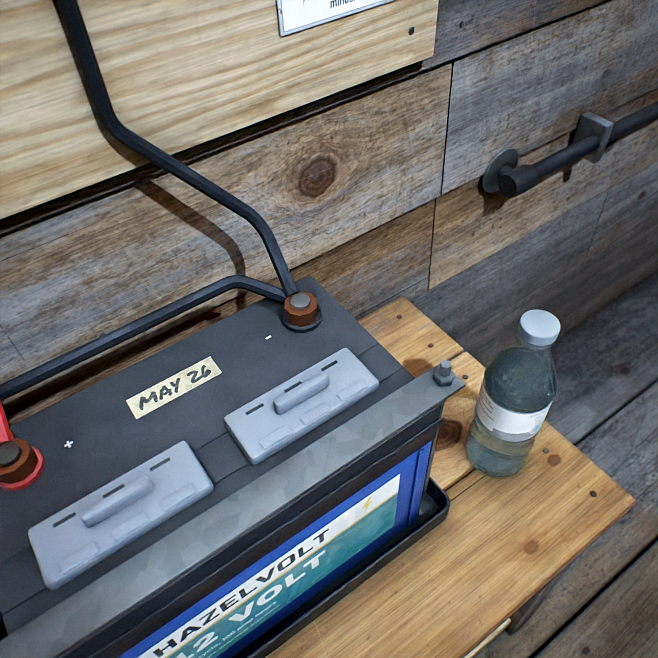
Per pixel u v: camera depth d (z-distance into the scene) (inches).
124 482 14.57
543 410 19.75
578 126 30.31
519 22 23.19
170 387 17.04
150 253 19.72
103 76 14.60
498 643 33.94
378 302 29.78
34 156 14.80
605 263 45.88
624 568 37.60
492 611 19.95
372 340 17.93
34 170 15.01
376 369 17.17
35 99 14.01
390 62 19.71
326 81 18.65
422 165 25.19
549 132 29.34
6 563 13.78
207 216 20.20
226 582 15.03
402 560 21.24
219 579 14.66
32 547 14.02
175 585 13.42
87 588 13.15
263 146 19.88
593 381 46.07
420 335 28.44
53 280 18.22
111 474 15.24
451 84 23.40
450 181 26.96
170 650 15.57
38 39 13.28
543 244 37.23
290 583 17.91
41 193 15.48
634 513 38.77
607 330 49.53
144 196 18.37
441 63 22.03
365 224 25.24
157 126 16.24
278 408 15.41
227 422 15.66
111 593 13.06
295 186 21.72
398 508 19.72
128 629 13.35
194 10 14.91
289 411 15.78
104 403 16.78
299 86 18.17
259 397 16.16
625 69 30.05
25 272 17.53
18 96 13.75
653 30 29.49
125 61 14.68
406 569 21.01
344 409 16.11
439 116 24.05
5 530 14.33
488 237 32.35
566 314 47.44
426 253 29.75
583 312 49.47
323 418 15.72
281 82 17.70
